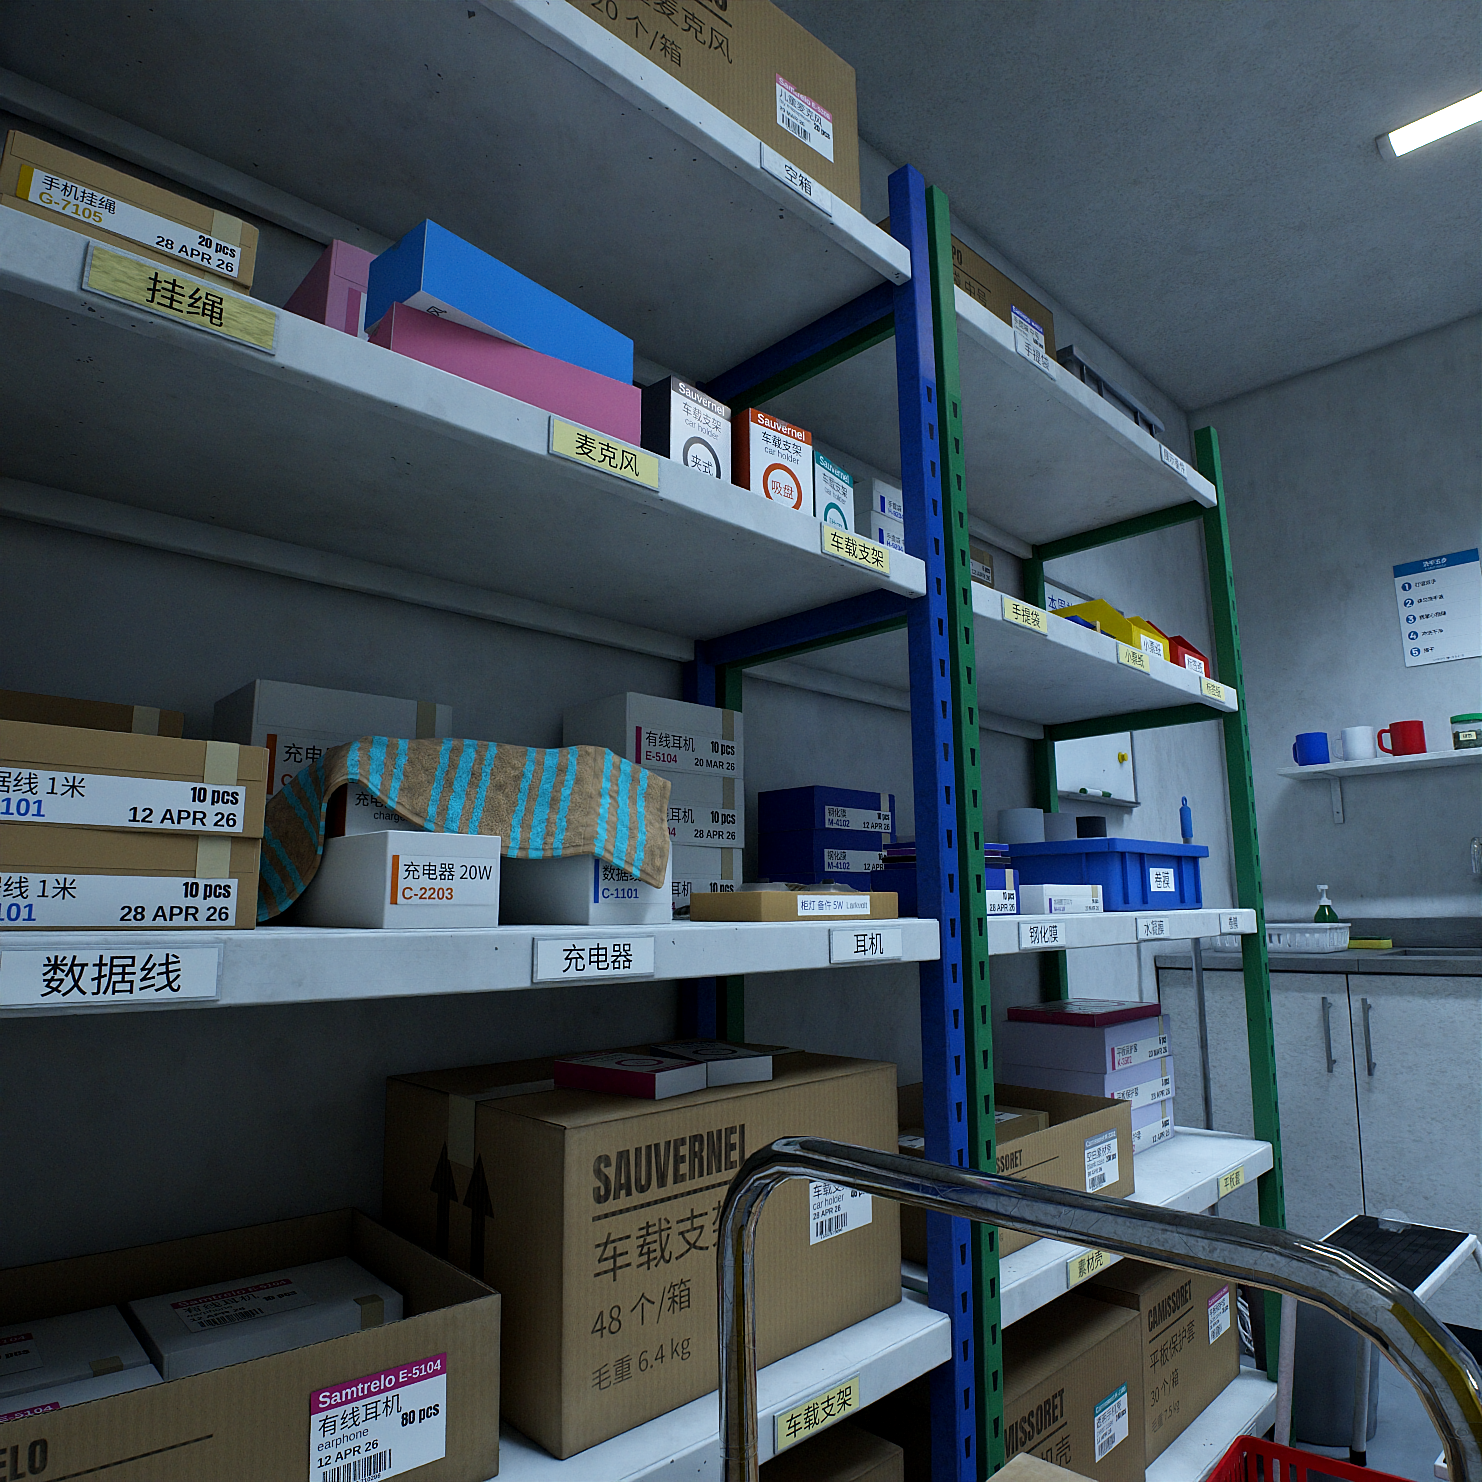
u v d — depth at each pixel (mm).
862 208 1986
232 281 697
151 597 978
